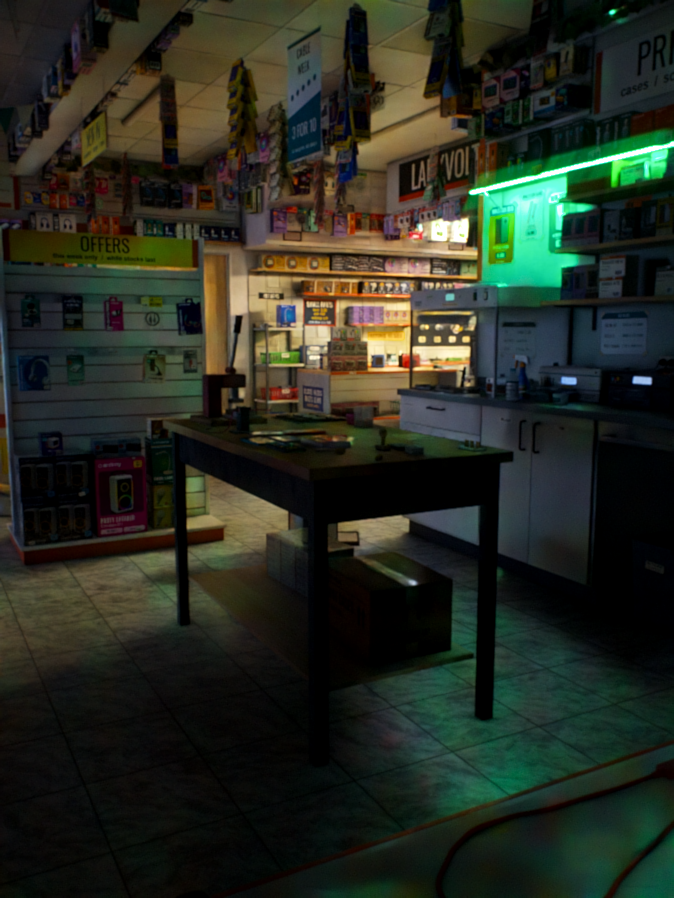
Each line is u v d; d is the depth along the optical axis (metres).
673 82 3.784
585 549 3.691
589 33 4.184
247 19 4.386
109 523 4.592
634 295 3.857
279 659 3.133
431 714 2.684
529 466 3.986
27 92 5.733
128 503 4.631
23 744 2.487
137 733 2.556
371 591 2.501
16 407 4.540
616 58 4.066
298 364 8.684
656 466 3.802
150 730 2.575
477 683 2.644
